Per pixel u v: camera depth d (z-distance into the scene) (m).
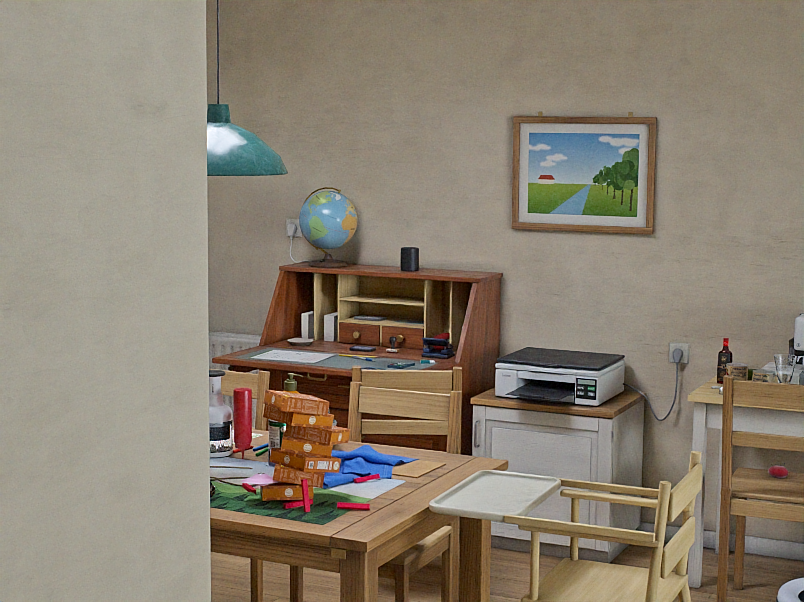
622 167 5.701
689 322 5.661
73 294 1.427
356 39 6.180
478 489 3.645
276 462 3.573
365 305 6.276
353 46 6.190
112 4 1.455
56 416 1.415
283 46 6.344
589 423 5.415
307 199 6.146
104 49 1.448
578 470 5.457
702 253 5.607
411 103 6.096
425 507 3.545
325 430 3.549
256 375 4.741
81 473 1.457
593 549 5.463
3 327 1.336
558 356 5.682
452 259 6.091
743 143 5.489
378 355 5.805
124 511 1.528
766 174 5.463
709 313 5.621
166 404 1.588
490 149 5.958
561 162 5.813
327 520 3.418
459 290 5.943
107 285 1.477
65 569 1.442
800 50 5.356
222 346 6.509
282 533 3.348
